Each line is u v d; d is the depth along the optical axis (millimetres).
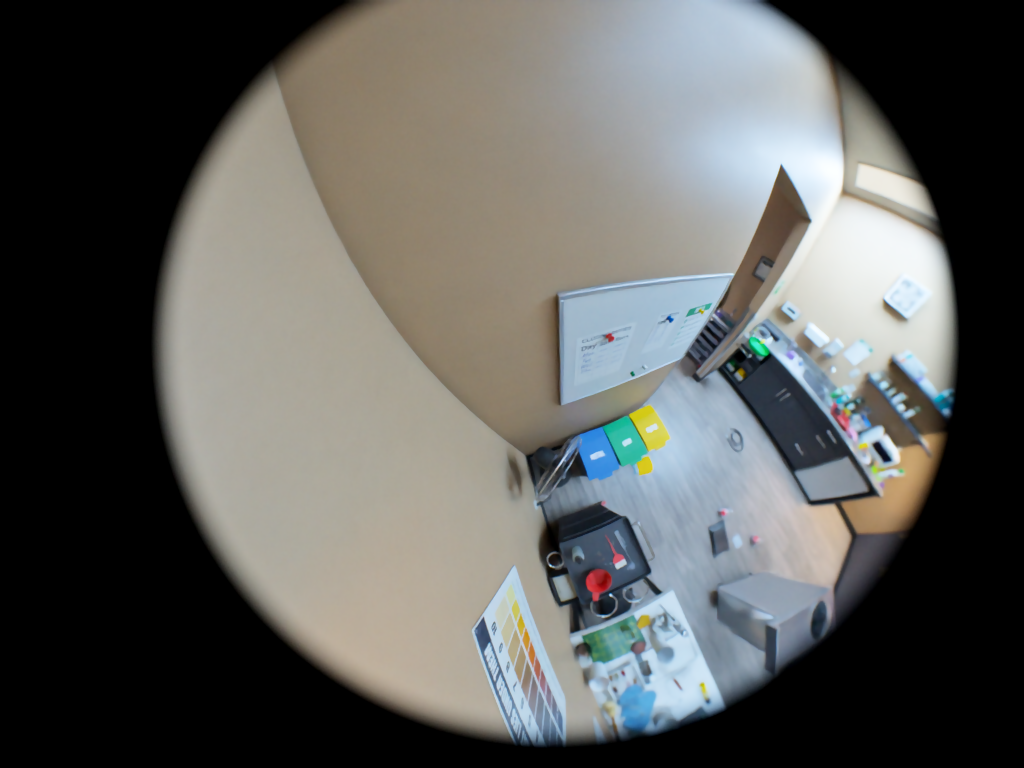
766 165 198
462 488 345
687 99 113
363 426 158
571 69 87
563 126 153
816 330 901
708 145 180
